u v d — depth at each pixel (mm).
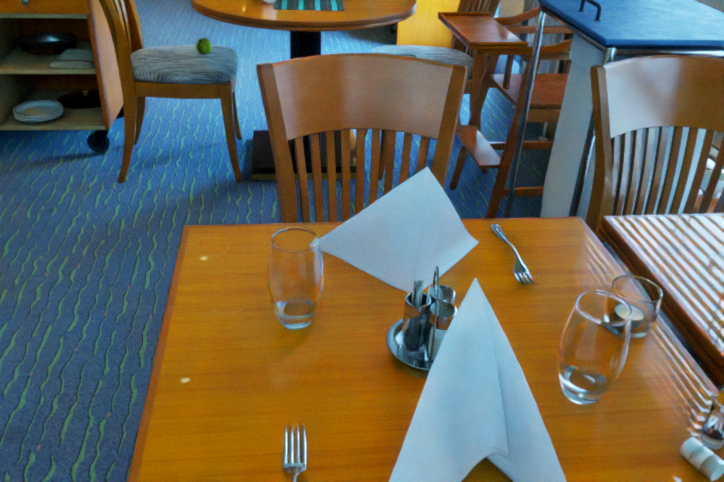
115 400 1832
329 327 944
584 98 1911
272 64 1481
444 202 994
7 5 2772
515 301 1014
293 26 2453
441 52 3104
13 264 2369
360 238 1043
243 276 1043
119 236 2555
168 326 933
